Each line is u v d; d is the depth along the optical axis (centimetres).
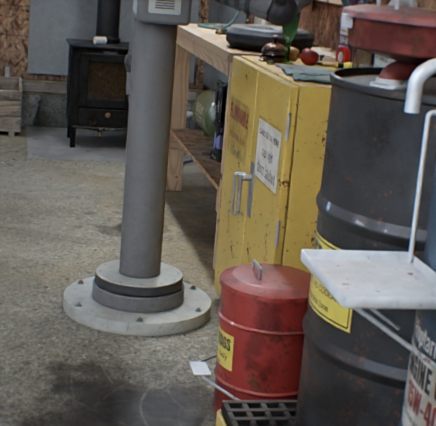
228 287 274.0
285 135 293.9
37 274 397.2
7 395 289.7
